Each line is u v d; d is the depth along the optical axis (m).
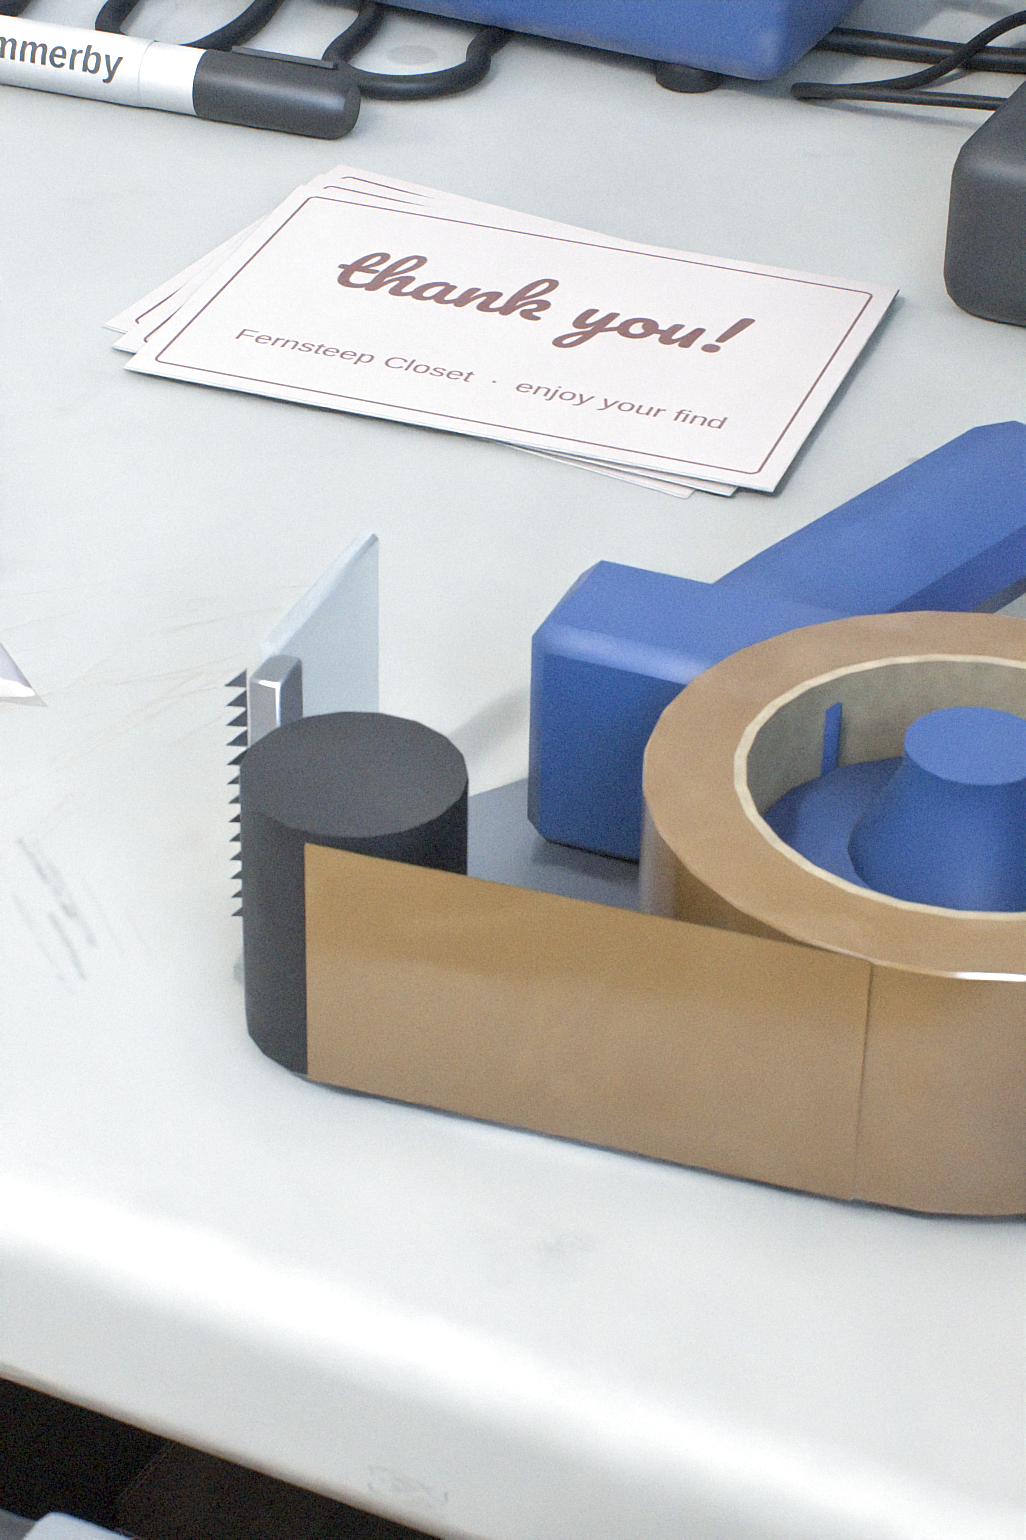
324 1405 0.618
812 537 0.735
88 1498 1.551
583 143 0.982
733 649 0.683
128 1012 0.674
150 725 0.751
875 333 0.896
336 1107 0.653
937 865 0.637
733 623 0.690
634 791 0.697
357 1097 0.655
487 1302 0.612
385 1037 0.643
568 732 0.696
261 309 0.894
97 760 0.740
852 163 0.974
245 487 0.830
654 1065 0.627
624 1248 0.624
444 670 0.770
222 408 0.860
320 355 0.875
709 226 0.942
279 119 0.977
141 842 0.718
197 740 0.747
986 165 0.878
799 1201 0.634
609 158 0.974
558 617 0.691
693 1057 0.624
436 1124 0.650
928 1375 0.600
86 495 0.826
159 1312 0.625
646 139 0.984
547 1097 0.638
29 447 0.843
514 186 0.960
